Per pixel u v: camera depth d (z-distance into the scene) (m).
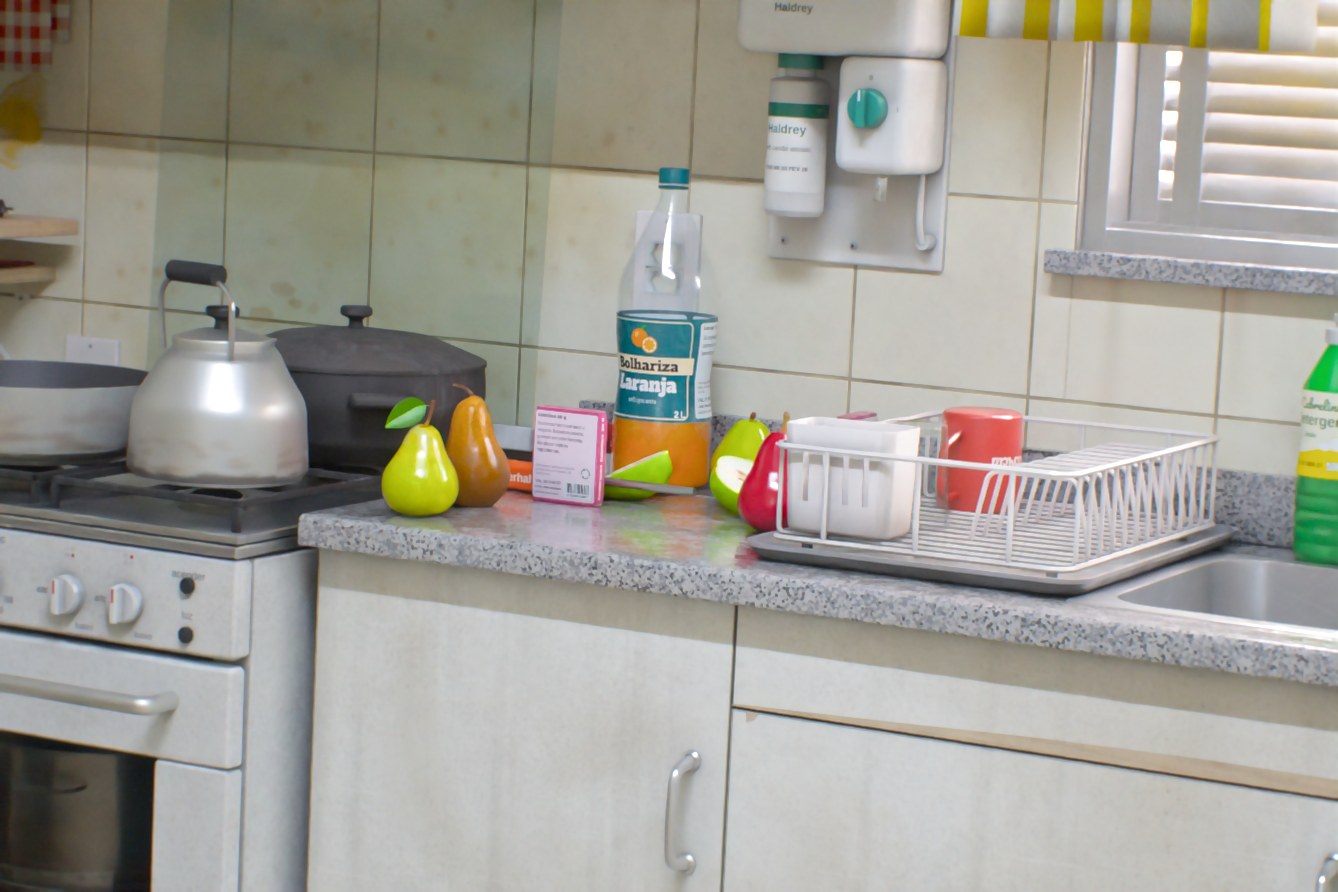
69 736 3.291
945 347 3.495
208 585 3.197
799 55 3.453
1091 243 3.431
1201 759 2.855
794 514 3.101
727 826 3.075
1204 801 2.856
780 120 3.460
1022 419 3.311
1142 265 3.355
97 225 3.996
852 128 3.398
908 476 3.088
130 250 3.976
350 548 3.208
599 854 3.141
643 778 3.112
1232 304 3.346
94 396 3.375
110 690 3.262
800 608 2.988
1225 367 3.355
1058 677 2.910
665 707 3.095
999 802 2.946
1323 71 3.348
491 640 3.177
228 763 3.207
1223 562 3.215
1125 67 3.425
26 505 3.305
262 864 3.267
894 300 3.518
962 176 3.471
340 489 3.375
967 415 3.285
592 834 3.143
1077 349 3.427
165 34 3.927
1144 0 3.191
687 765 3.068
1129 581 3.058
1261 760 2.830
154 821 3.250
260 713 3.238
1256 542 3.339
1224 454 3.363
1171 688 2.862
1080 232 3.429
